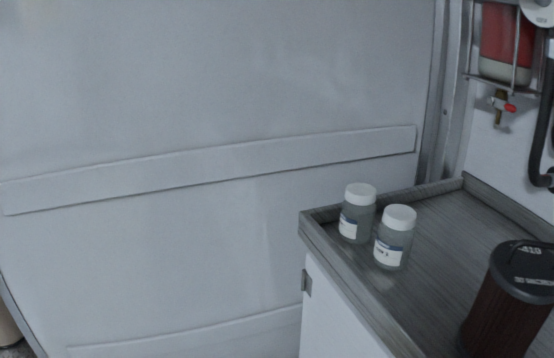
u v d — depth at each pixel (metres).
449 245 0.549
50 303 0.552
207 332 0.718
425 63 0.672
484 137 0.661
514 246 0.296
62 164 0.477
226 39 0.509
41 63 0.403
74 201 0.496
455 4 0.610
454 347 0.357
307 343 0.686
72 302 0.572
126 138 0.508
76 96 0.449
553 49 0.351
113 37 0.438
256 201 0.647
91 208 0.525
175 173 0.552
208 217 0.621
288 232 0.705
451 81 0.677
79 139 0.475
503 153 0.618
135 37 0.453
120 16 0.430
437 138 0.750
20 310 0.526
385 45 0.619
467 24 0.620
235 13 0.497
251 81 0.553
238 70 0.537
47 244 0.511
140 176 0.529
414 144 0.731
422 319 0.405
